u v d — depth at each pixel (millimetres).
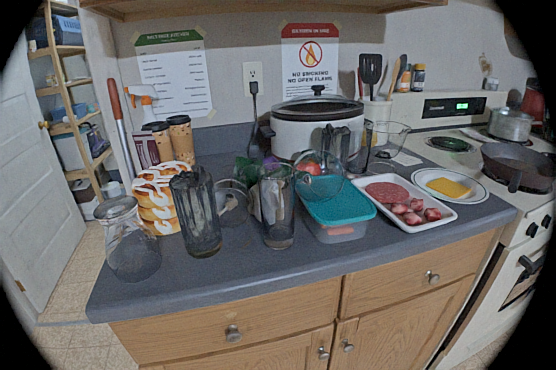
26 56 1386
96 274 1585
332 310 512
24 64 1370
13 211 1204
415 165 747
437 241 465
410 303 579
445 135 995
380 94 975
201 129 873
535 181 543
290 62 862
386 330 614
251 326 466
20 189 1296
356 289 492
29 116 1445
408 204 555
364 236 476
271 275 405
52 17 1545
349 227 477
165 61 771
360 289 495
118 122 763
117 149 841
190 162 818
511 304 758
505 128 897
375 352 662
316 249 452
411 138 973
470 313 674
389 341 652
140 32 717
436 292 591
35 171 1467
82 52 2086
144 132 634
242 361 518
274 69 861
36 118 1520
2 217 1103
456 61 1006
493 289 612
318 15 813
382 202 569
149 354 442
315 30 832
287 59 855
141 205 480
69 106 1684
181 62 783
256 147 949
